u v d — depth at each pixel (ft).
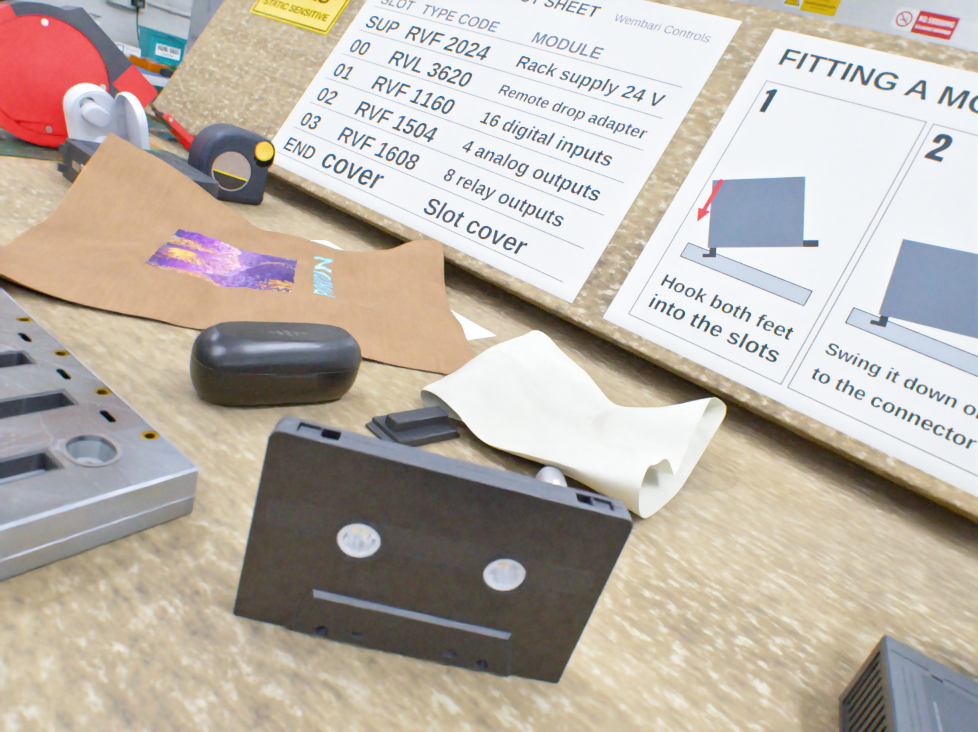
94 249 1.273
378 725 0.540
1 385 0.701
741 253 1.616
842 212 1.558
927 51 1.604
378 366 1.212
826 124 1.638
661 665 0.711
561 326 1.861
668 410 1.197
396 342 1.303
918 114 1.564
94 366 0.910
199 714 0.501
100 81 1.930
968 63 1.559
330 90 2.328
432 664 0.616
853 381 1.439
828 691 0.755
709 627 0.798
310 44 2.449
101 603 0.564
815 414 1.446
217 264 1.406
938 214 1.479
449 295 1.798
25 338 0.816
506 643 0.610
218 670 0.540
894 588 1.036
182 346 1.046
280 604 0.592
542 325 1.810
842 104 1.639
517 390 1.170
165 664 0.530
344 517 0.557
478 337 1.541
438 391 1.071
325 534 0.564
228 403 0.907
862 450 1.347
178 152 2.458
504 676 0.630
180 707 0.501
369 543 0.577
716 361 1.559
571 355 1.640
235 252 1.550
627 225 1.753
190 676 0.527
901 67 1.613
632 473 0.919
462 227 1.940
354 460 0.536
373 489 0.547
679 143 1.772
